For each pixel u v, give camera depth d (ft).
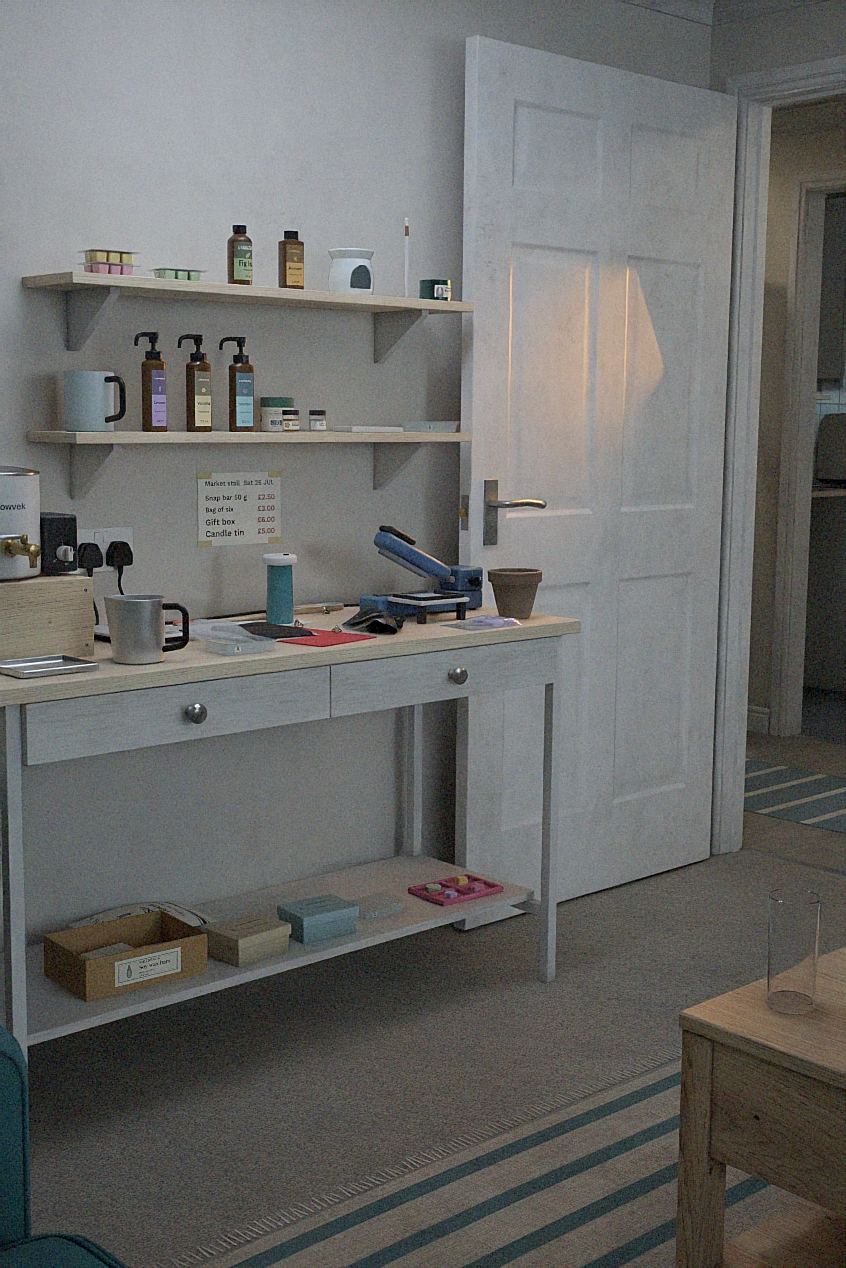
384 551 10.565
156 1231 7.574
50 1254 4.754
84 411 9.199
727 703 13.996
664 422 12.883
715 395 13.295
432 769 12.189
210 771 10.752
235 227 9.858
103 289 9.303
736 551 13.845
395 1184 8.033
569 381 12.057
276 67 10.504
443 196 11.631
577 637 12.444
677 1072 9.437
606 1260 7.341
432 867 11.570
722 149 13.001
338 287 10.473
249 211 10.478
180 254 10.151
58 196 9.528
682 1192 6.593
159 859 10.545
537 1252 7.402
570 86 11.712
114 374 9.917
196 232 10.216
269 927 9.636
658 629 13.121
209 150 10.217
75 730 8.101
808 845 14.501
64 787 9.992
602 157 12.031
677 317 12.850
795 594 19.253
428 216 11.553
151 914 9.703
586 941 11.781
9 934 8.034
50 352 9.601
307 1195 7.929
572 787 12.593
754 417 13.746
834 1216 7.022
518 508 11.852
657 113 12.405
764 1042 6.203
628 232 12.326
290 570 10.176
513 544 11.826
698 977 11.055
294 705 9.063
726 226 13.147
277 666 8.899
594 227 12.055
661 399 12.825
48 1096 9.043
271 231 10.616
